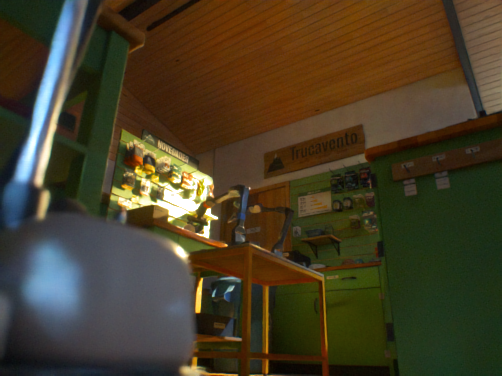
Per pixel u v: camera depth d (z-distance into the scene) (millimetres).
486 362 1186
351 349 3220
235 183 5331
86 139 851
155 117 5472
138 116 5219
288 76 4548
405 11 3721
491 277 1253
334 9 3826
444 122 3971
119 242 329
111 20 944
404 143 1537
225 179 5465
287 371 3531
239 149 5508
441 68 4126
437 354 1265
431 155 1482
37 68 1108
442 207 1409
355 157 4416
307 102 4803
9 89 1199
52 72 448
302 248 4385
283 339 3590
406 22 3803
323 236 3987
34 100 1167
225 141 5632
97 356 287
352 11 3810
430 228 1408
